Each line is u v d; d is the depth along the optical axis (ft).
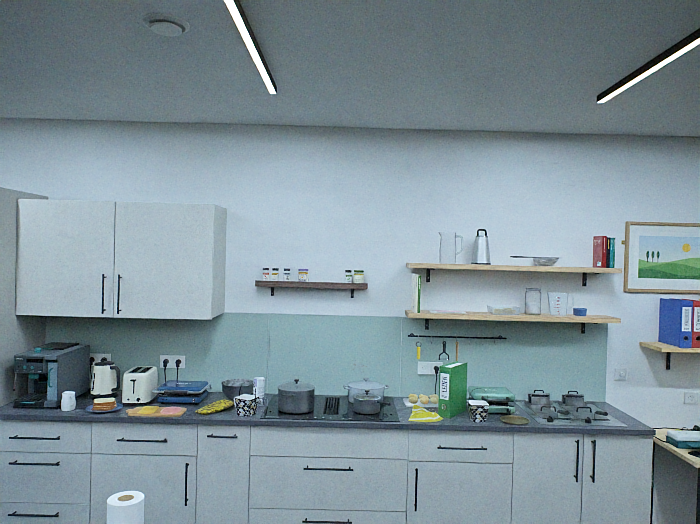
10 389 10.894
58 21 6.885
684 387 12.231
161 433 10.192
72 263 10.955
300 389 10.595
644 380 12.223
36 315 11.731
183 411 10.446
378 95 9.663
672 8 6.105
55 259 10.951
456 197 12.138
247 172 12.102
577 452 10.105
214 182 12.100
